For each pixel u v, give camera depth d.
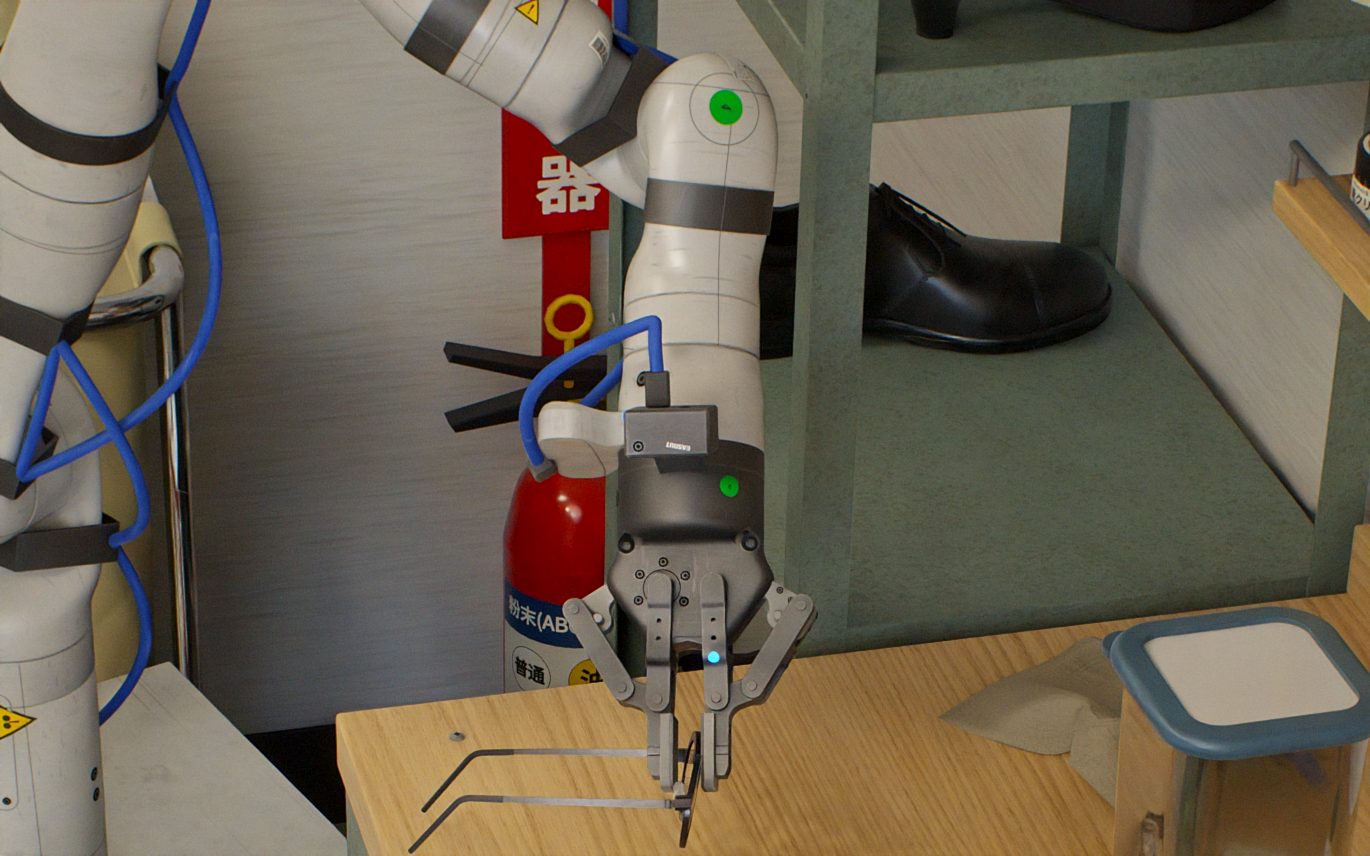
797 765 2.288
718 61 2.072
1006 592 2.453
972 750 2.306
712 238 2.067
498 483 3.558
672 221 2.064
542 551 3.400
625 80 2.083
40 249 2.150
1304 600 2.455
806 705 2.341
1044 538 2.509
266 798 2.543
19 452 2.250
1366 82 2.423
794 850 2.217
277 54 3.287
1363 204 2.206
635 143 2.092
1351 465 2.442
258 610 3.563
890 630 2.422
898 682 2.364
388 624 3.606
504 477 3.556
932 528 2.515
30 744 2.376
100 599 2.795
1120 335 2.739
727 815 2.244
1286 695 1.835
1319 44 2.282
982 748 2.308
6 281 2.169
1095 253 2.843
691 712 2.331
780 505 2.534
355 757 2.282
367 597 3.586
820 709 2.338
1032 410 2.647
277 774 2.566
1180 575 2.476
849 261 2.274
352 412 3.482
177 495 2.792
